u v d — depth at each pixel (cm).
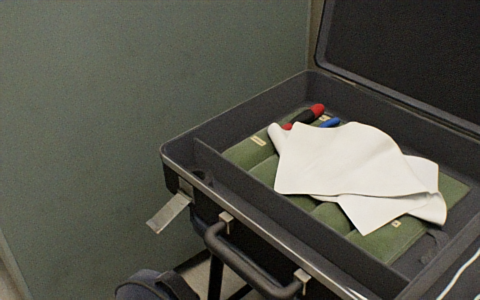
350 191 65.3
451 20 69.4
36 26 67.7
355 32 81.4
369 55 80.7
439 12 70.4
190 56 86.9
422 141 75.2
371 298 56.5
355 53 82.5
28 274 86.8
